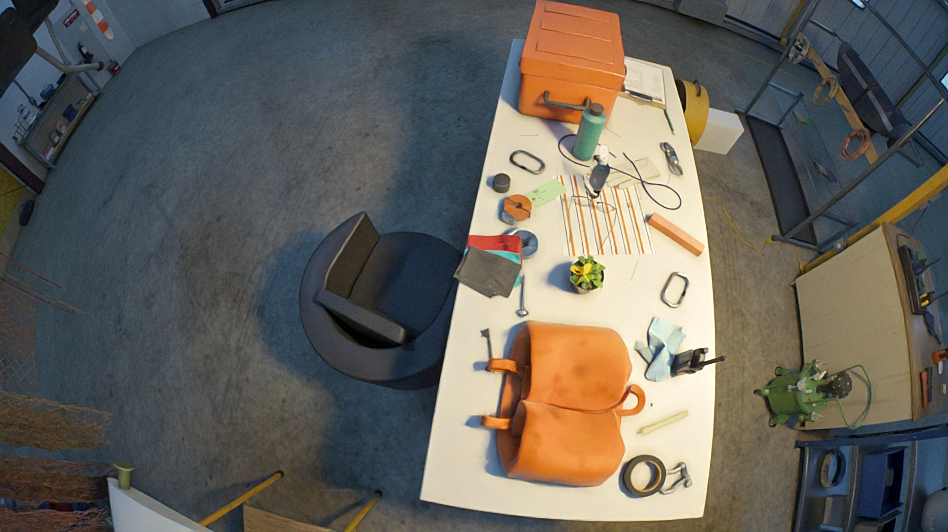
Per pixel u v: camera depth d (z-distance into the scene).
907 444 1.393
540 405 0.791
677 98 1.268
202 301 1.857
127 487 0.514
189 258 1.973
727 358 1.766
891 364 0.969
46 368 1.516
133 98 2.931
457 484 0.756
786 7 2.615
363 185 2.173
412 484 1.530
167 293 1.870
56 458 1.211
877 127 1.218
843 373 1.139
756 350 1.779
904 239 1.061
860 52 2.527
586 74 0.961
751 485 1.474
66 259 1.969
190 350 1.731
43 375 1.482
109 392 1.553
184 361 1.701
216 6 3.455
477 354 0.877
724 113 2.124
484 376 0.857
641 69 1.326
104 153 2.530
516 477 0.740
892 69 2.379
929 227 2.272
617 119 1.195
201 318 1.814
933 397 0.739
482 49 2.751
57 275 1.896
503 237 0.969
